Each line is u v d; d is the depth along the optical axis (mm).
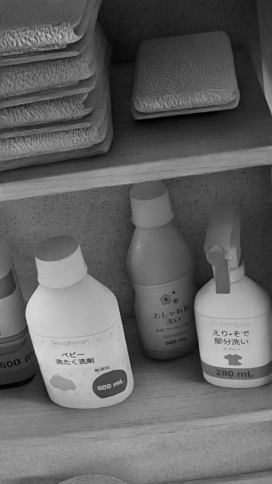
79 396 952
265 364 934
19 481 1279
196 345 1017
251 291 890
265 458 1259
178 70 750
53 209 1003
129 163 703
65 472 1268
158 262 937
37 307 900
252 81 807
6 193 713
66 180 707
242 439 1233
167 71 751
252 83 803
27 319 916
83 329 895
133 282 959
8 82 661
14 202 996
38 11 679
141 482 1284
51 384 955
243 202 1002
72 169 709
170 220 921
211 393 957
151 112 718
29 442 943
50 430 944
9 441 941
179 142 721
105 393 948
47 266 863
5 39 651
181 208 1006
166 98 707
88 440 942
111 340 913
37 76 661
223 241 821
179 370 997
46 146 708
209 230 833
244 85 802
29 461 1253
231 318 897
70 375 935
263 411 922
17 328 984
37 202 997
